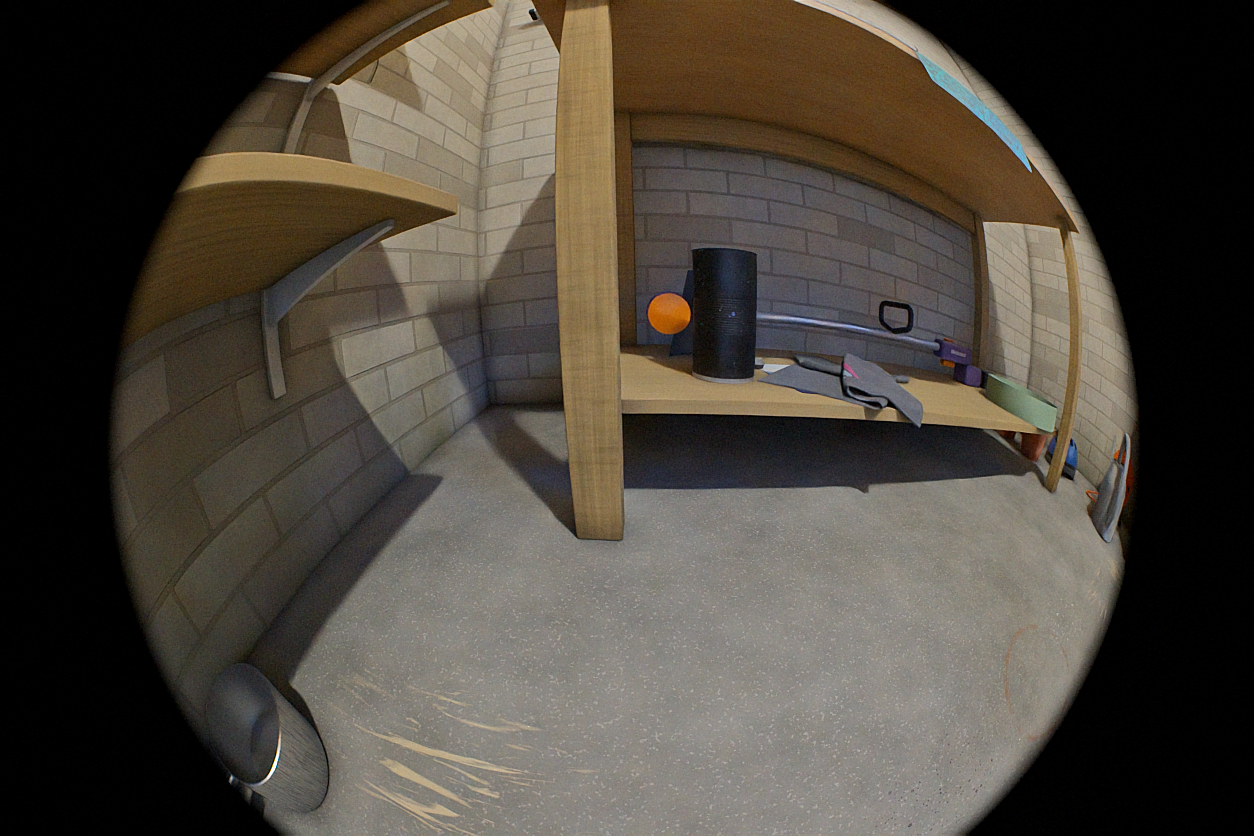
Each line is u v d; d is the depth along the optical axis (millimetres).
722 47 268
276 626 234
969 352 641
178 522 104
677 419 876
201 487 153
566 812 146
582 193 296
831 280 813
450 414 809
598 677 274
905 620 271
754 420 863
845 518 468
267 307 236
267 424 277
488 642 304
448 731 200
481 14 286
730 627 320
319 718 156
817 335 885
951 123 169
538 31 463
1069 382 267
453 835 102
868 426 822
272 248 133
